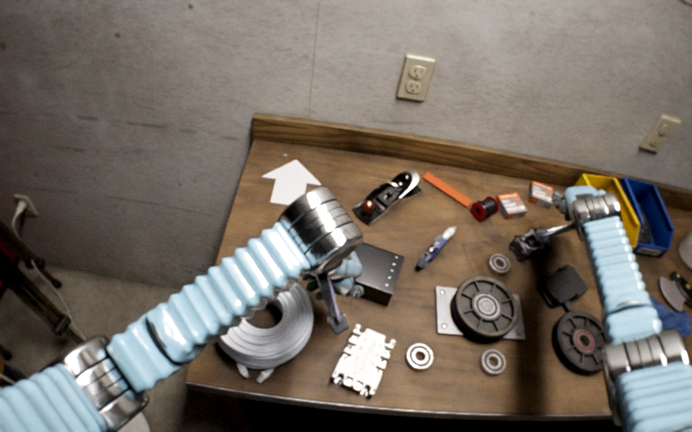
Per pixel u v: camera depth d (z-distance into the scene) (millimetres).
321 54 866
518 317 807
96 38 847
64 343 1519
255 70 907
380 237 899
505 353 765
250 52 871
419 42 825
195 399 1476
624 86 837
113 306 1650
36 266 1452
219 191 1235
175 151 1118
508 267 871
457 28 791
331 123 997
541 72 844
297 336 686
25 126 1065
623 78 822
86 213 1376
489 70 858
